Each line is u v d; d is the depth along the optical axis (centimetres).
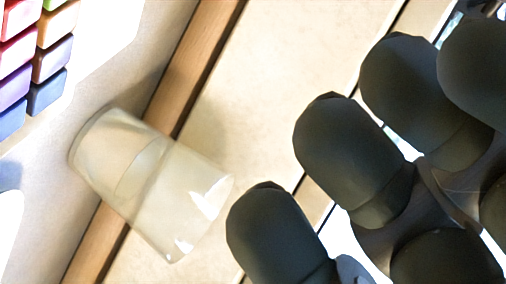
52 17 43.9
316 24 57.7
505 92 13.0
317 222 60.4
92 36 51.7
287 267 17.2
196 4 63.4
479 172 15.3
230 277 63.0
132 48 58.2
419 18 55.3
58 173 59.6
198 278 64.3
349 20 56.6
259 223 17.4
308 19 57.9
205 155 62.8
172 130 65.4
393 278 16.9
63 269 71.7
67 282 71.9
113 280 68.1
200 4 63.0
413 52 15.6
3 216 53.1
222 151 62.1
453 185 15.6
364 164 16.9
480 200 15.4
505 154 15.1
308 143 17.2
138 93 63.7
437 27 54.9
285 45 58.9
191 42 63.7
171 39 63.1
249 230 17.4
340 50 57.1
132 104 63.9
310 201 60.4
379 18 55.6
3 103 44.5
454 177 15.6
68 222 66.5
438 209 16.5
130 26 54.9
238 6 61.6
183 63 64.2
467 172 15.4
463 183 15.5
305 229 17.5
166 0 58.5
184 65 64.2
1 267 55.4
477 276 15.9
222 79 61.5
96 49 53.2
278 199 17.7
